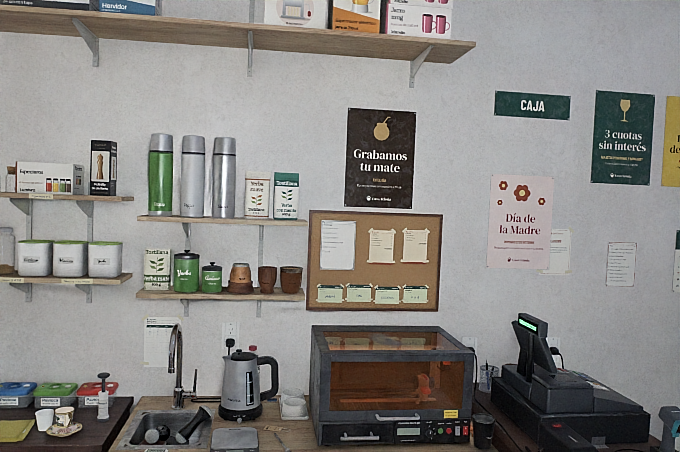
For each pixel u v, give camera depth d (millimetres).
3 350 2186
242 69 2250
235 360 2062
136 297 2050
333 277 2341
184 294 2073
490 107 2403
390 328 2225
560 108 2443
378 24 2021
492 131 2410
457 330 2440
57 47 2149
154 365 2268
